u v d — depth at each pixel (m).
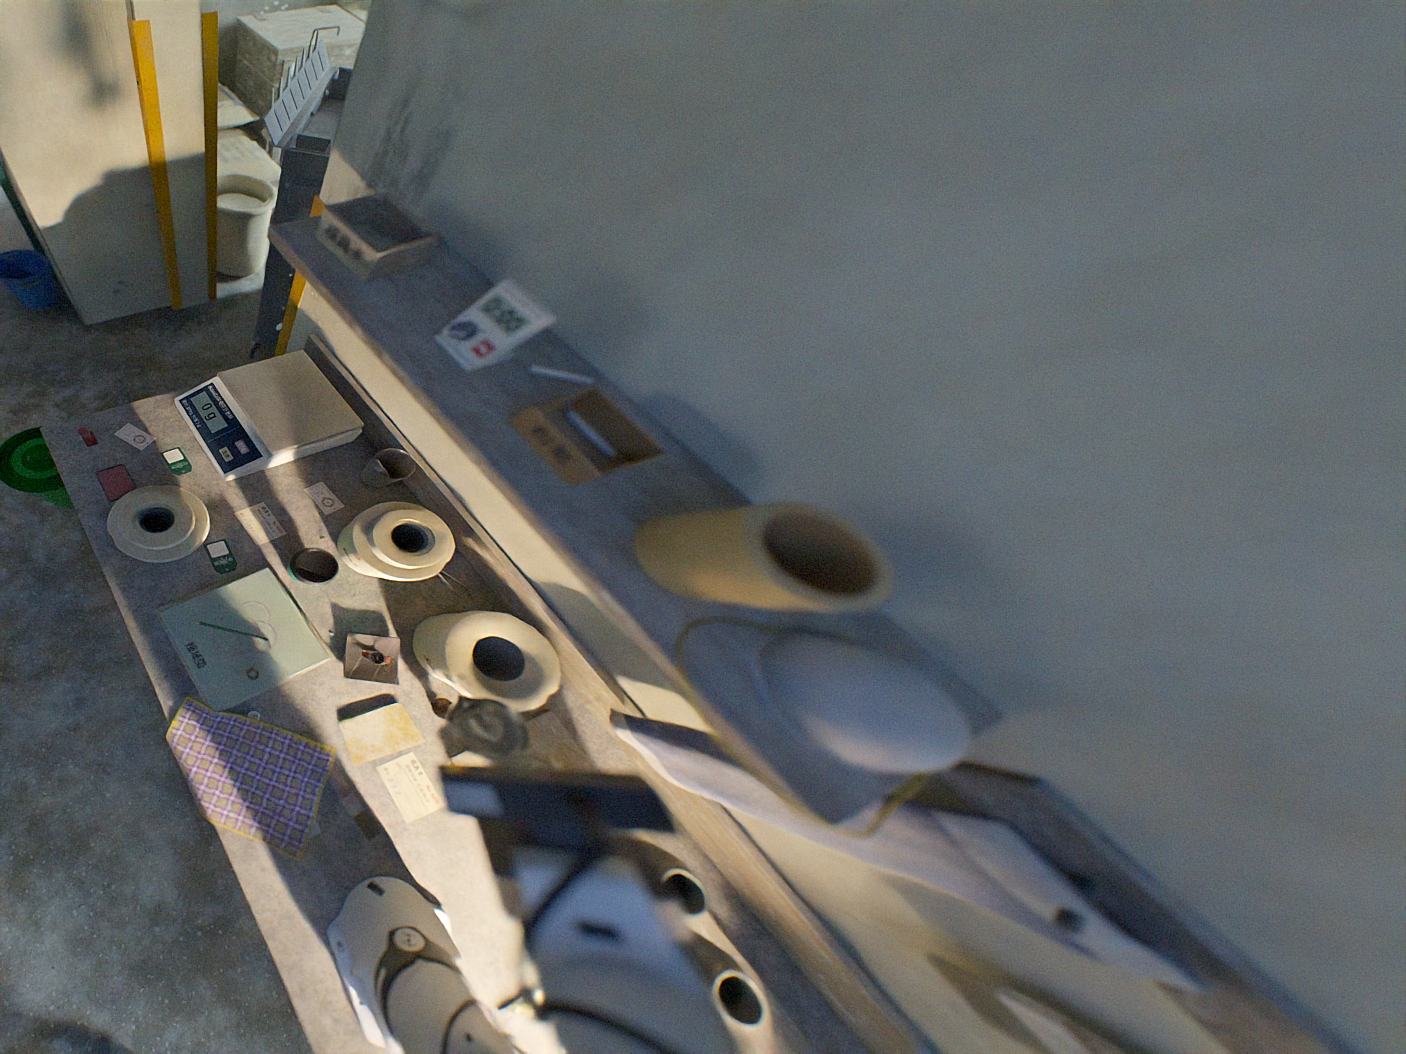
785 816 0.476
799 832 0.471
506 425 0.457
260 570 0.825
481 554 0.826
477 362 0.474
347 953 0.612
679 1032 0.202
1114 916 0.333
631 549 0.399
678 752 0.561
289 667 0.750
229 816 0.681
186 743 0.723
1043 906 0.332
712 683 0.350
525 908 0.262
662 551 0.372
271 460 0.889
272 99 1.096
